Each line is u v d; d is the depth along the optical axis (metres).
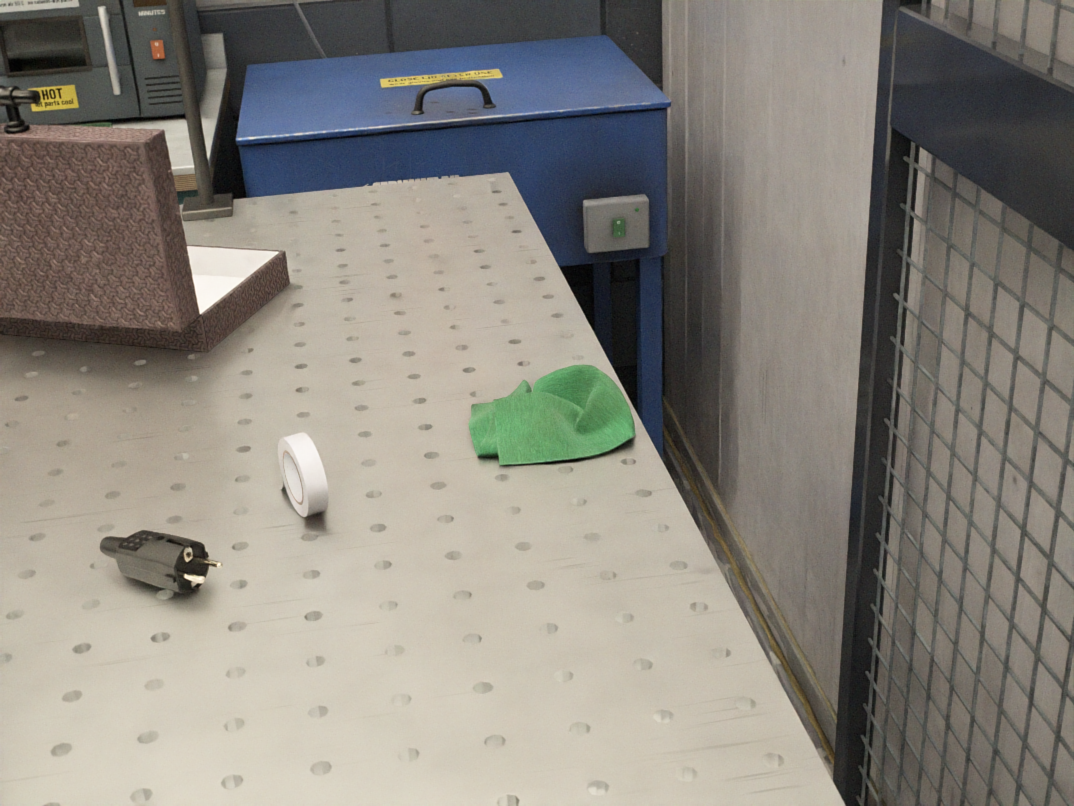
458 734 0.811
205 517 1.048
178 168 1.951
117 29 2.106
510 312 1.375
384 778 0.781
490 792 0.766
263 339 1.346
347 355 1.302
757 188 2.106
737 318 2.304
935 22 1.256
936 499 1.558
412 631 0.905
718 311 2.422
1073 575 1.260
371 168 2.070
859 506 1.596
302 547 1.003
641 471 1.078
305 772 0.789
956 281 1.441
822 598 2.012
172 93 2.162
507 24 2.561
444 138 2.067
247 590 0.957
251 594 0.953
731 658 0.862
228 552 1.002
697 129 2.424
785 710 0.816
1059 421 1.256
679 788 0.762
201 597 0.952
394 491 1.069
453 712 0.829
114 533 1.034
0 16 2.073
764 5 1.971
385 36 2.538
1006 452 1.244
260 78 2.351
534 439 1.107
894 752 1.782
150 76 2.146
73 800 0.777
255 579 0.969
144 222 1.227
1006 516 1.382
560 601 0.927
